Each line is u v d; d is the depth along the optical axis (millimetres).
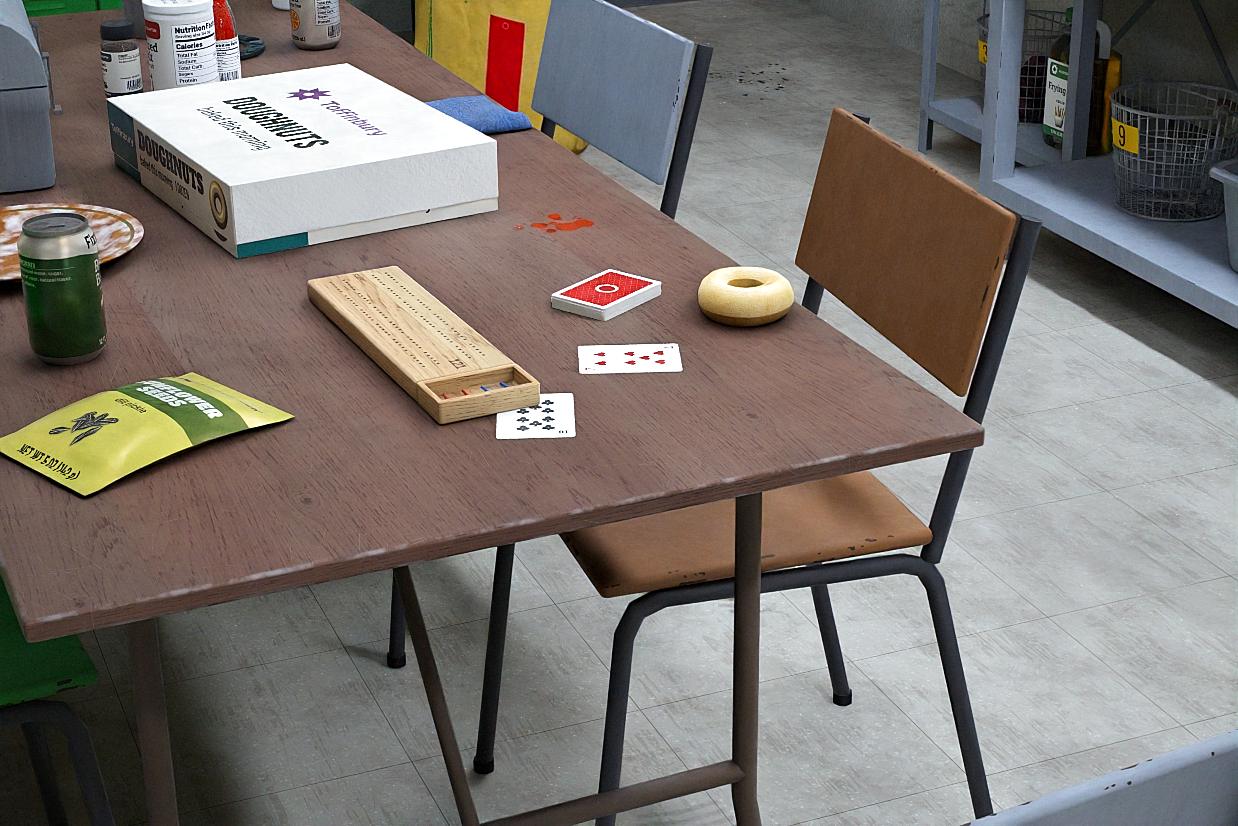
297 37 2863
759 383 1785
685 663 2813
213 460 1654
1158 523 3177
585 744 2633
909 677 2773
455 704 2723
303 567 1491
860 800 2515
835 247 2354
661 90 2732
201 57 2530
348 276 1981
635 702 2723
